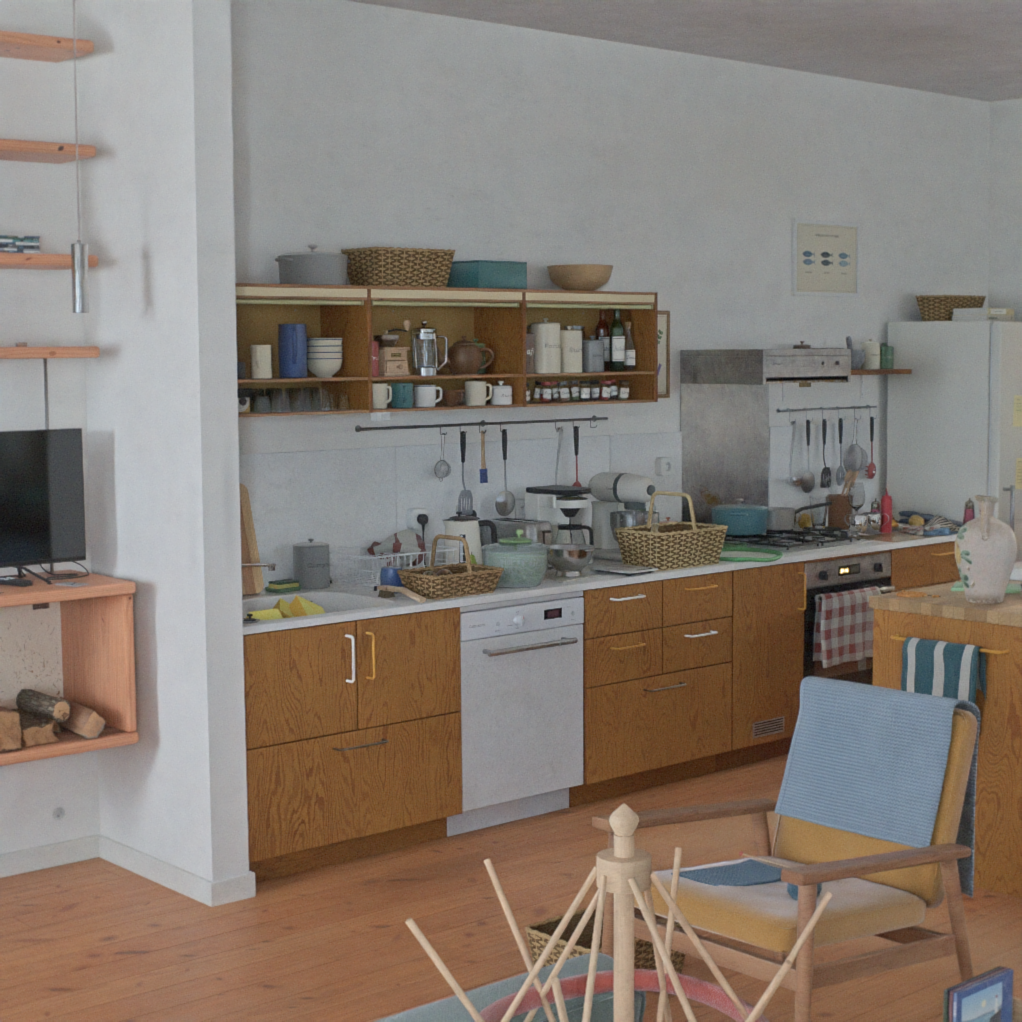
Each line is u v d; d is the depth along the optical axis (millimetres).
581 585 6438
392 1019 1856
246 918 5338
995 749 5491
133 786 5802
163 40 5338
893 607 5750
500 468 7084
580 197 7292
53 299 5759
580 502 6935
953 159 9011
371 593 6220
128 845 5859
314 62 6374
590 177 7322
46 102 5693
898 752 4392
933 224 8931
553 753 6427
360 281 6409
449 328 6866
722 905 4051
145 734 5715
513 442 7121
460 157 6855
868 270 8601
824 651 7315
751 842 6125
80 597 5394
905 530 8082
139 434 5608
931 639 5647
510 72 6995
